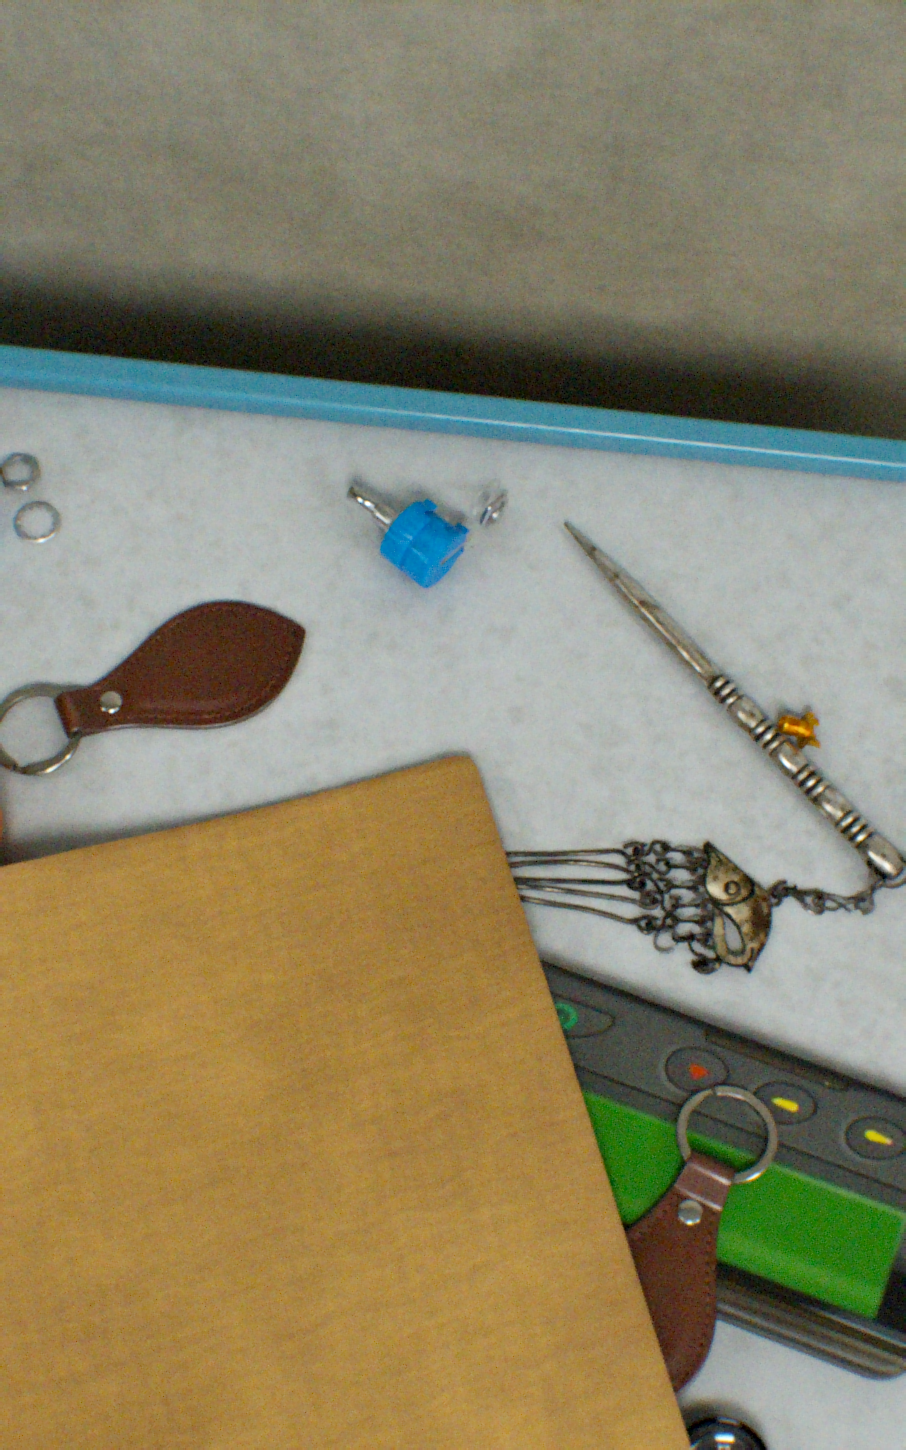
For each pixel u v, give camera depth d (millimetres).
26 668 753
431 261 888
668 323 905
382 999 704
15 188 880
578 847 733
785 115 781
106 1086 696
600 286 888
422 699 751
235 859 724
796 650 759
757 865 731
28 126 843
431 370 960
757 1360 675
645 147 806
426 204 854
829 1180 683
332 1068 696
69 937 707
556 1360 656
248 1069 699
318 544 771
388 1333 665
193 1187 686
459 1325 663
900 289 864
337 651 757
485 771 742
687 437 774
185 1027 704
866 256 848
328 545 771
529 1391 655
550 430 776
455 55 775
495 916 711
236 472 781
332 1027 702
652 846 731
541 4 746
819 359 914
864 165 799
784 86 767
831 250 847
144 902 715
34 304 954
